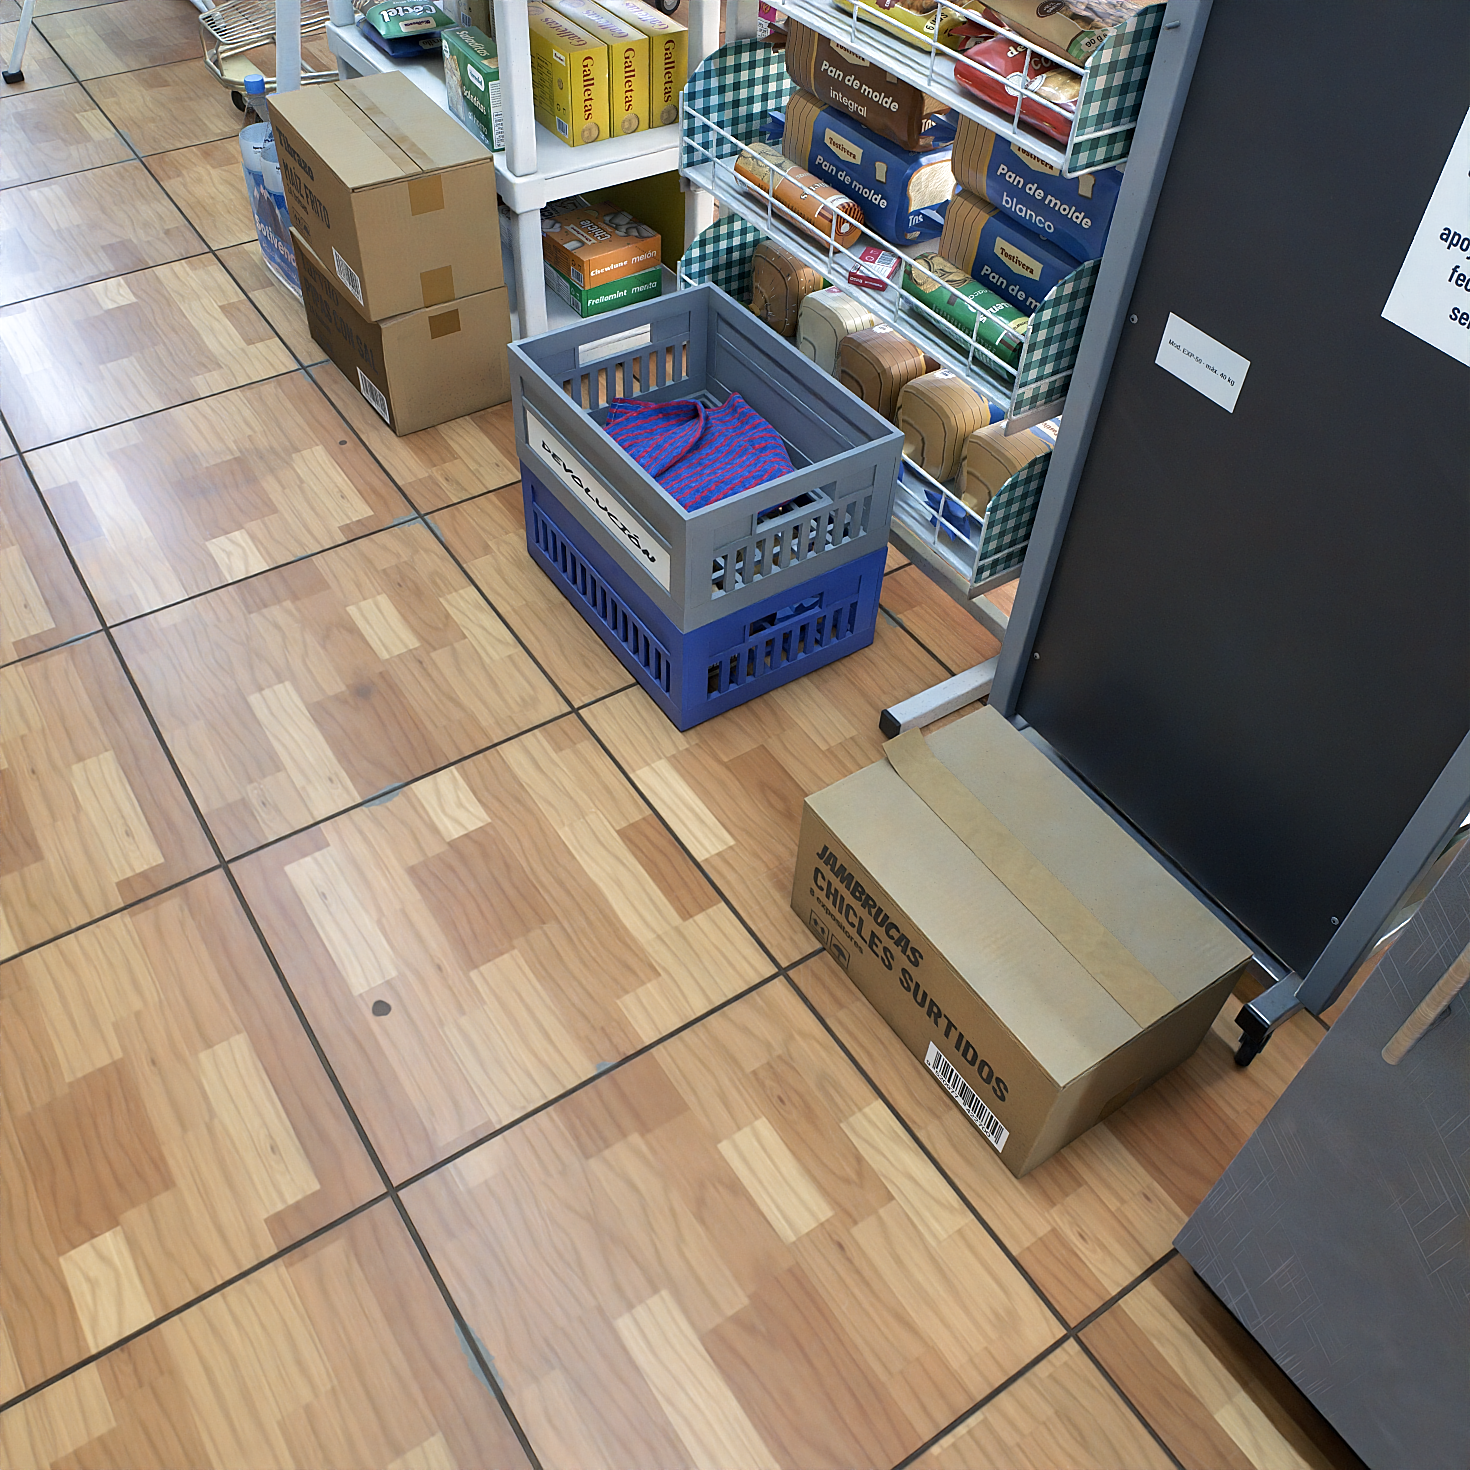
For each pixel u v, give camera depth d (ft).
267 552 6.044
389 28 6.796
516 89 5.784
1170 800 4.553
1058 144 4.025
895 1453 3.628
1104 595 4.428
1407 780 3.672
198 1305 3.803
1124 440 4.074
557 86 6.188
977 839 4.309
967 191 4.867
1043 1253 4.027
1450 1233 2.771
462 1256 3.941
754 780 5.257
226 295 7.534
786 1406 3.699
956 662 5.761
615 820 5.089
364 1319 3.803
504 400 6.909
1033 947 4.039
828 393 5.263
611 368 5.666
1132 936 4.082
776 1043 4.476
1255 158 3.306
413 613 5.815
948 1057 4.250
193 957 4.592
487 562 6.065
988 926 4.084
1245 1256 3.444
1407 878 3.739
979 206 4.812
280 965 4.588
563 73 6.092
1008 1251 4.033
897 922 4.178
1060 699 4.846
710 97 5.557
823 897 4.573
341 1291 3.854
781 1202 4.102
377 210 5.846
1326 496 3.532
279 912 4.735
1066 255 4.582
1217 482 3.830
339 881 4.839
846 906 4.444
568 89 6.114
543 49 6.158
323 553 6.057
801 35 5.186
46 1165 4.061
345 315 6.568
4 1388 3.618
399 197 5.862
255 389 6.914
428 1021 4.470
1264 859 4.276
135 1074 4.284
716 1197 4.104
